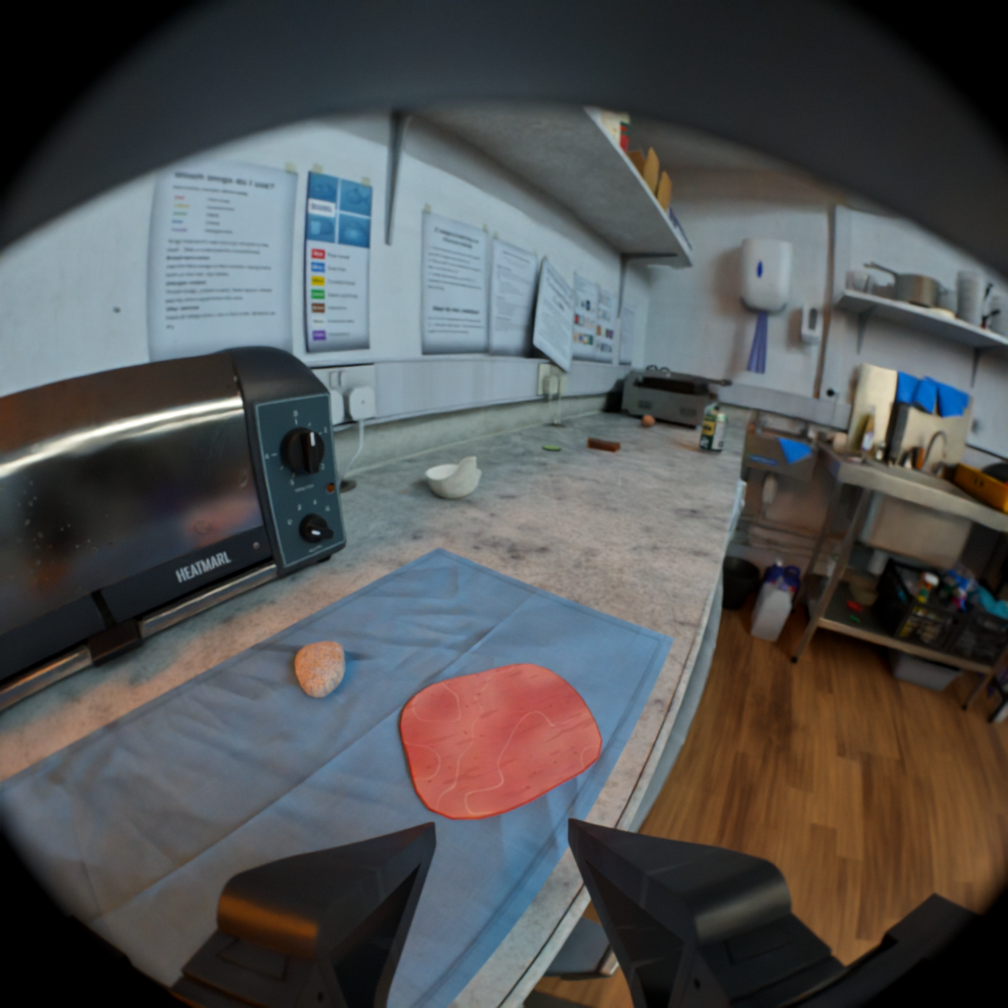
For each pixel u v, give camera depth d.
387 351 0.632
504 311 0.867
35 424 0.117
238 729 0.171
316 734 0.182
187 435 0.211
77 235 0.176
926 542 0.973
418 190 0.553
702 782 0.912
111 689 0.162
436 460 0.727
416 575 0.353
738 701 1.204
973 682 1.004
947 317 0.823
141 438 0.182
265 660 0.228
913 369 1.148
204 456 0.227
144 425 0.183
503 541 0.430
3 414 0.097
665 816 0.822
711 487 0.666
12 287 0.131
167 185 0.238
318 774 0.159
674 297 1.699
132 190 0.206
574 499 0.566
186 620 0.248
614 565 0.391
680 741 0.253
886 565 1.326
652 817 0.823
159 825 0.100
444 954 0.086
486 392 0.831
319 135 0.364
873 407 1.239
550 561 0.394
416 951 0.086
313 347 0.503
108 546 0.172
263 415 0.256
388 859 0.062
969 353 0.942
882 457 1.268
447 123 0.507
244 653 0.230
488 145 0.599
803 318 1.325
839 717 1.054
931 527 0.949
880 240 1.030
